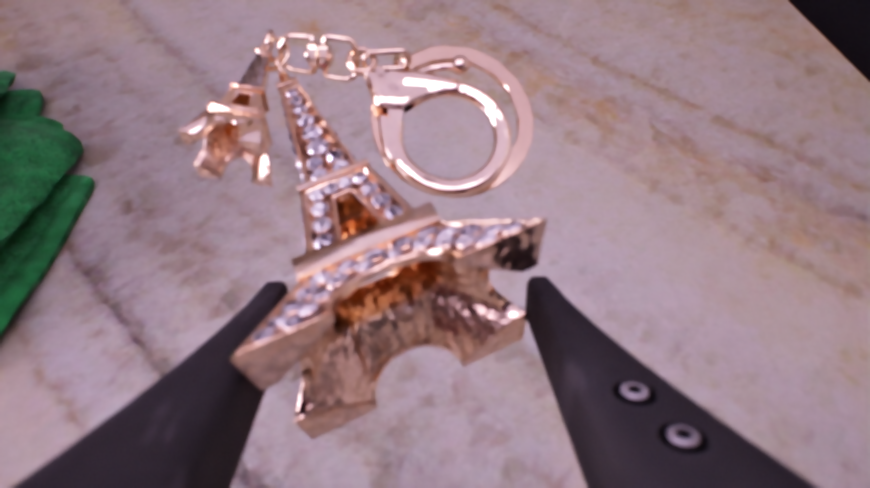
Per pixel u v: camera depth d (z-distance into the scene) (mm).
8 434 238
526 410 244
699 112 362
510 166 115
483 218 309
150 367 256
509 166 115
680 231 304
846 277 286
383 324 99
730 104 367
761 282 284
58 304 276
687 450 56
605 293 280
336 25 421
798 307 276
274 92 374
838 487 226
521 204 315
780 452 234
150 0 441
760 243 299
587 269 289
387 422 241
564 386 76
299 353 72
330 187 93
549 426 240
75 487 52
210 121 101
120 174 329
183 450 58
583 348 76
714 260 292
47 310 274
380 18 427
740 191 321
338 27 419
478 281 92
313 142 100
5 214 281
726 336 266
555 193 320
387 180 326
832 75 386
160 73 386
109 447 57
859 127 354
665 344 264
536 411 244
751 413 244
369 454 233
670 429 59
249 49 403
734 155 339
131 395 248
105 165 333
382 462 231
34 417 242
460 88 114
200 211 312
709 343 264
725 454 56
